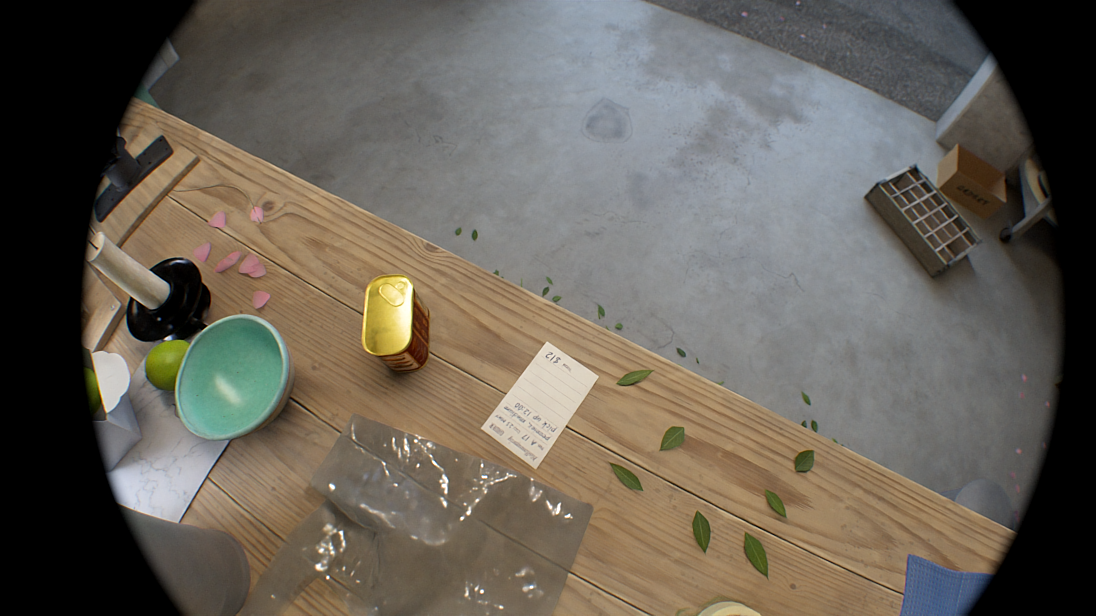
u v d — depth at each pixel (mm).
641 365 567
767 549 482
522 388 549
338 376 547
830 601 458
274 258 614
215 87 2042
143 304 504
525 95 2018
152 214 643
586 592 460
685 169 1865
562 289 1614
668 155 1894
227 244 622
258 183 669
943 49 2442
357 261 615
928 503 503
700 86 2090
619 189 1809
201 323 508
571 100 2013
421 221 1714
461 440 522
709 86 2093
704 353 1531
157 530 329
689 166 1873
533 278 1628
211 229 632
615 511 496
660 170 1858
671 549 481
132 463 481
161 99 2027
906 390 1496
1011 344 1586
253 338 524
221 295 587
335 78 2053
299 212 647
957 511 498
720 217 1769
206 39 2242
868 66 2258
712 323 1578
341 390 540
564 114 1974
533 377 555
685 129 1963
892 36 2423
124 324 562
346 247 624
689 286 1636
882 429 1437
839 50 2299
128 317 520
